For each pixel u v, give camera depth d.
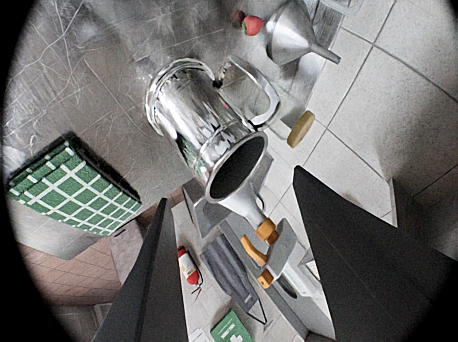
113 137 0.165
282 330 1.427
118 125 0.162
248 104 0.327
